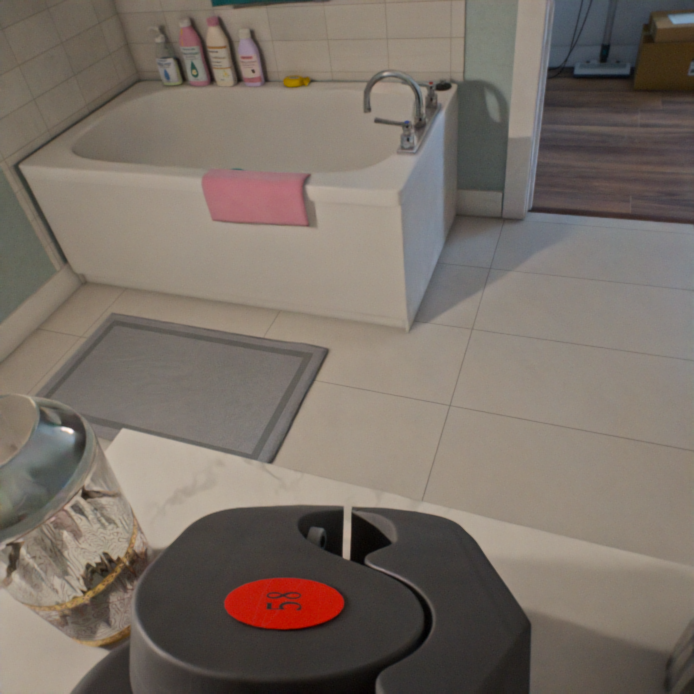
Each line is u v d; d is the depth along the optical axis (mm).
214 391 1672
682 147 2347
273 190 1529
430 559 111
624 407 1468
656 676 286
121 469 418
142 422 1613
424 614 95
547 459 1387
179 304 2000
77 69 2000
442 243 2034
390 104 1911
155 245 1867
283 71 2061
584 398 1503
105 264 2018
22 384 1803
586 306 1749
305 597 92
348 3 1839
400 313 1701
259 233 1683
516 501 1318
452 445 1448
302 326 1840
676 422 1417
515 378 1580
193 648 76
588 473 1347
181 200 1702
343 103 1985
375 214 1505
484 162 2040
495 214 2142
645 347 1603
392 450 1459
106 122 2049
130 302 2042
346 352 1731
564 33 3001
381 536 145
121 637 328
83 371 1796
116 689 87
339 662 74
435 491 1361
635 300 1742
